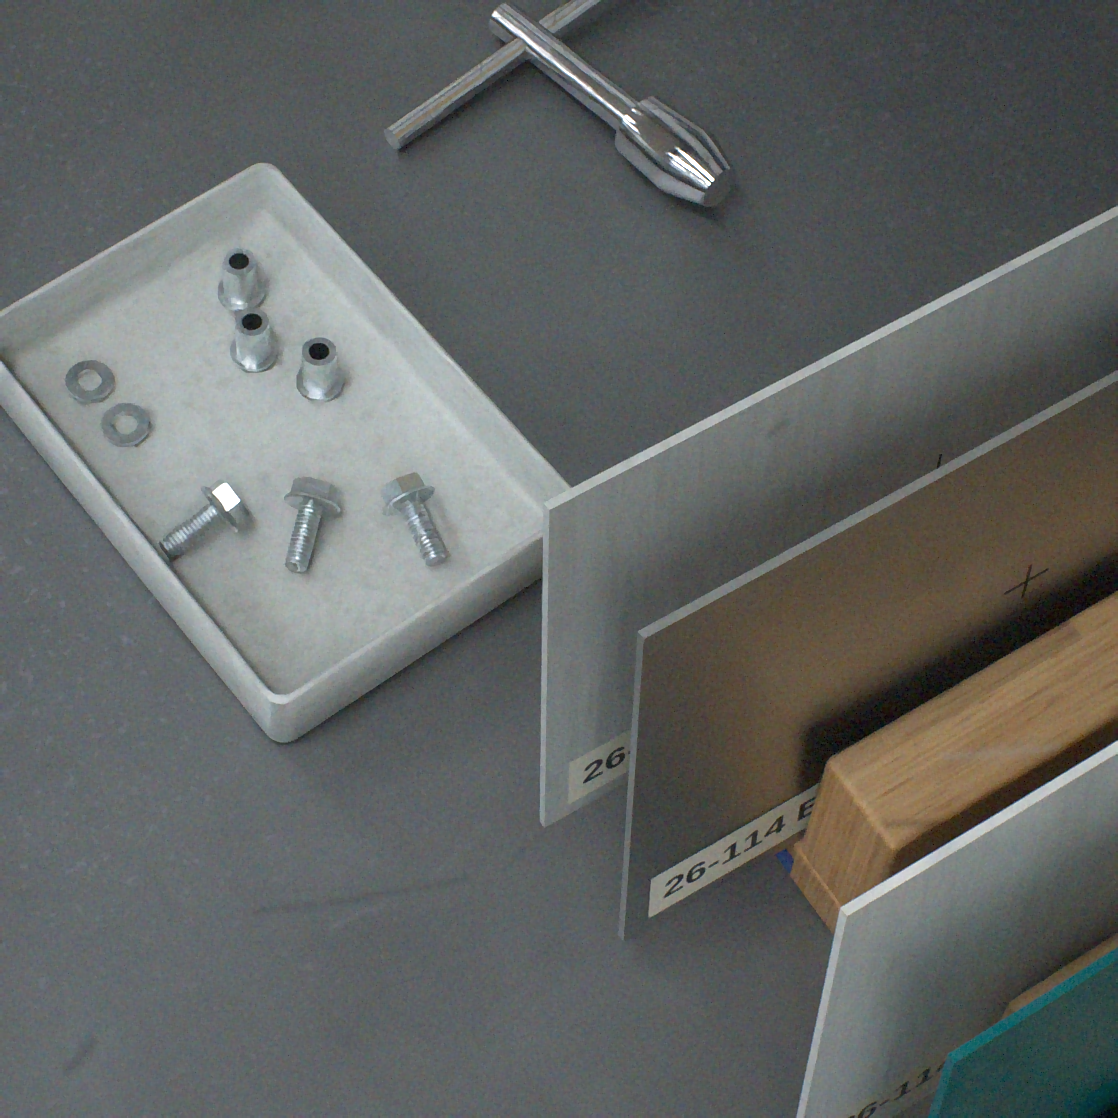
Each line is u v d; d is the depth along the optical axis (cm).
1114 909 57.3
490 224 73.3
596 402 70.4
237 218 72.3
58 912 62.6
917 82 76.4
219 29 76.5
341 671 63.8
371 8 77.1
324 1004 61.7
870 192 74.3
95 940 62.3
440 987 62.0
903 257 73.2
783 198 74.1
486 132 74.9
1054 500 57.2
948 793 58.3
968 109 75.9
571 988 62.1
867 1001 52.6
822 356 71.4
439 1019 61.6
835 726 59.1
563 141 74.8
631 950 62.6
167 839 63.7
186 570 67.1
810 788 60.7
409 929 62.7
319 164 74.1
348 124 74.9
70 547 67.7
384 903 63.0
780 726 57.5
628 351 71.3
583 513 53.6
